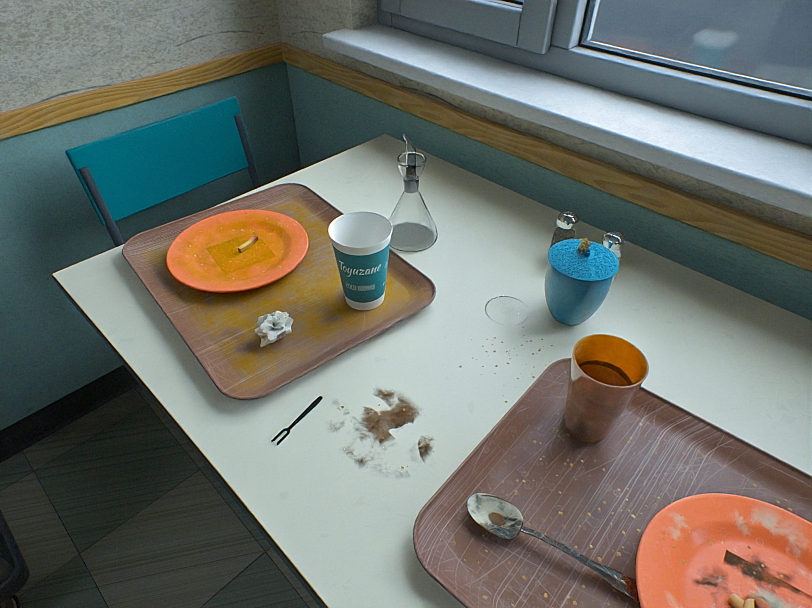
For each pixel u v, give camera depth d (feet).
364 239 2.685
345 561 1.809
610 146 2.866
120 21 3.942
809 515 1.921
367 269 2.496
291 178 3.713
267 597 4.029
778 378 2.385
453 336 2.580
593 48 3.271
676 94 2.974
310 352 2.495
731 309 2.711
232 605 3.993
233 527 4.416
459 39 3.807
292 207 3.421
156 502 4.585
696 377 2.389
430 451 2.112
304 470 2.058
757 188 2.470
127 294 2.820
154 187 4.103
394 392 2.331
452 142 3.930
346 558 1.817
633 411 2.239
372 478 2.031
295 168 5.620
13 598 3.904
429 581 1.762
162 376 2.408
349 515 1.926
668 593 1.685
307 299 2.769
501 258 3.032
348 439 2.158
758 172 2.493
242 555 4.251
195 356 2.410
